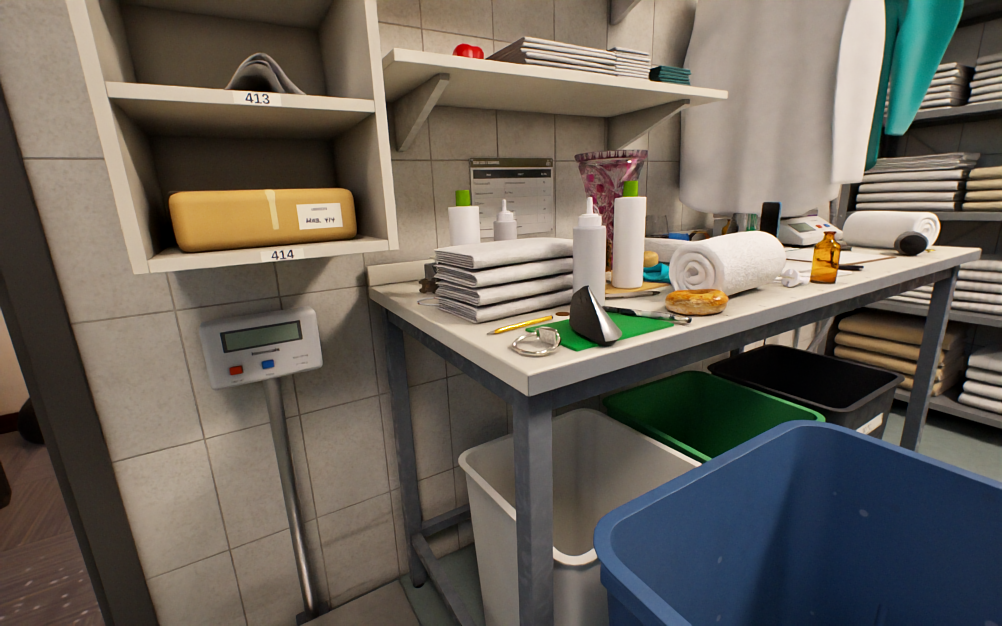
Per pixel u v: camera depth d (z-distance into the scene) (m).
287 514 1.060
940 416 2.124
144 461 0.952
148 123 0.722
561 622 0.734
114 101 0.571
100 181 0.829
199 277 0.937
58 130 0.788
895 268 1.049
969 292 1.909
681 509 0.594
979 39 2.017
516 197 1.286
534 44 0.923
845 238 1.449
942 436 1.959
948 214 1.869
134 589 0.976
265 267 0.996
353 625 1.097
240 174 0.929
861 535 0.697
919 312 2.000
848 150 1.143
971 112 1.766
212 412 1.000
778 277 0.950
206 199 0.658
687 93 1.108
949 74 1.889
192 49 0.850
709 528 0.636
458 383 1.315
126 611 0.977
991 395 1.891
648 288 0.931
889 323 2.201
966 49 2.056
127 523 0.948
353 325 1.123
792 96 1.248
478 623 1.188
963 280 1.925
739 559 0.693
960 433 1.976
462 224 0.874
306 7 0.834
